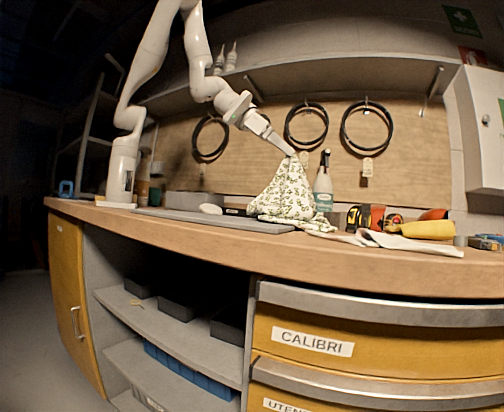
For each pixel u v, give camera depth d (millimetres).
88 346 539
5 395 259
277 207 424
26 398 335
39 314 948
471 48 579
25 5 1320
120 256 688
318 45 921
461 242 273
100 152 1394
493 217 577
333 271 211
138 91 1535
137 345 670
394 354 200
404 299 194
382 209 575
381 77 700
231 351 431
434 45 674
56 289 704
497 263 136
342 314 206
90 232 573
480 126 502
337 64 688
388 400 171
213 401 484
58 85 3715
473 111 522
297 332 252
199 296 612
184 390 506
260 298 245
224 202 1065
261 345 271
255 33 1080
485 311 138
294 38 977
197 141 1170
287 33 995
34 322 841
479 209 611
